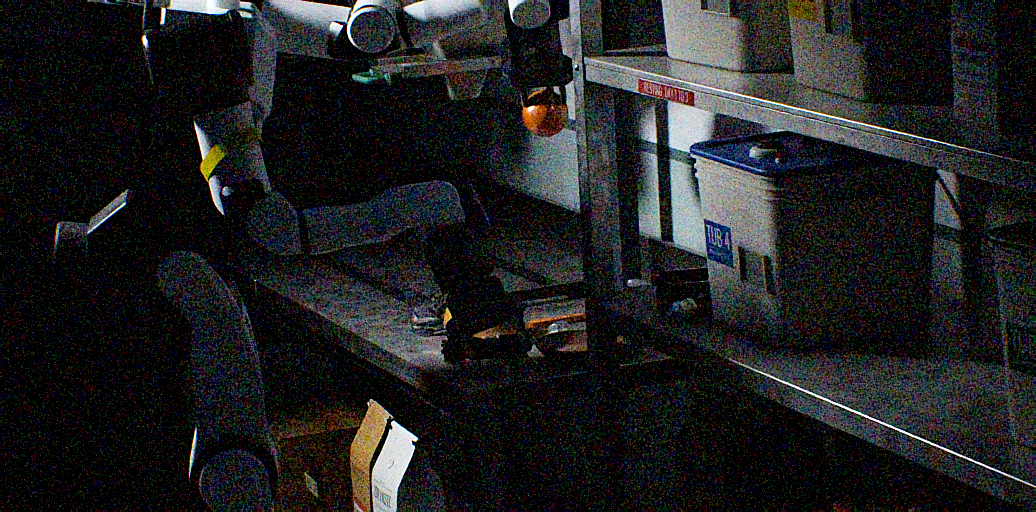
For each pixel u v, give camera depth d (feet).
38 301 20.878
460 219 13.788
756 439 13.368
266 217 13.523
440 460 18.548
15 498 21.595
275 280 17.019
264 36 13.967
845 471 14.425
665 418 16.532
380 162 20.123
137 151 14.041
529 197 17.751
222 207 13.595
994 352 12.139
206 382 14.479
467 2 14.781
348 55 14.809
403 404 20.577
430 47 16.016
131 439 20.977
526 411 18.458
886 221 12.544
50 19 22.292
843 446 14.393
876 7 11.399
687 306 13.158
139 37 13.924
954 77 10.990
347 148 20.923
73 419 22.947
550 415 18.100
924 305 12.735
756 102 11.859
